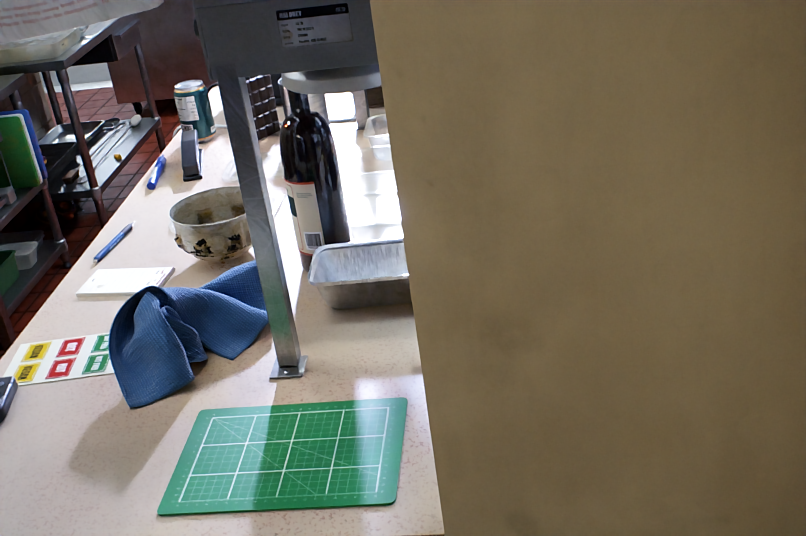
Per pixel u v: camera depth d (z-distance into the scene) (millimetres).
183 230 1451
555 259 618
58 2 1050
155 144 5764
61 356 1309
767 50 550
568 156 587
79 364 1286
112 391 1221
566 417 671
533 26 554
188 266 1507
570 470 691
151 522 995
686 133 575
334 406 1128
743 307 623
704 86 562
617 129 577
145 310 1236
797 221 595
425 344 653
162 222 1670
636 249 611
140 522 997
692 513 700
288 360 1209
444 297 636
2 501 1055
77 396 1221
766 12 541
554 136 582
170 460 1082
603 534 715
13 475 1094
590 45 556
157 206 1736
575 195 598
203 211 1553
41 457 1117
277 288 1164
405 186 604
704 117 570
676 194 593
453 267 626
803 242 600
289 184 1369
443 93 575
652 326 634
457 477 701
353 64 1036
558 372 655
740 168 582
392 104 581
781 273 611
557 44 558
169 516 999
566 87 568
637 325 635
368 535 939
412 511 961
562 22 552
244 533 963
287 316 1181
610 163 587
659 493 694
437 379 665
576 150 585
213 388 1198
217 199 1553
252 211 1121
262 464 1050
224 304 1292
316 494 996
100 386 1234
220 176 1827
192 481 1040
